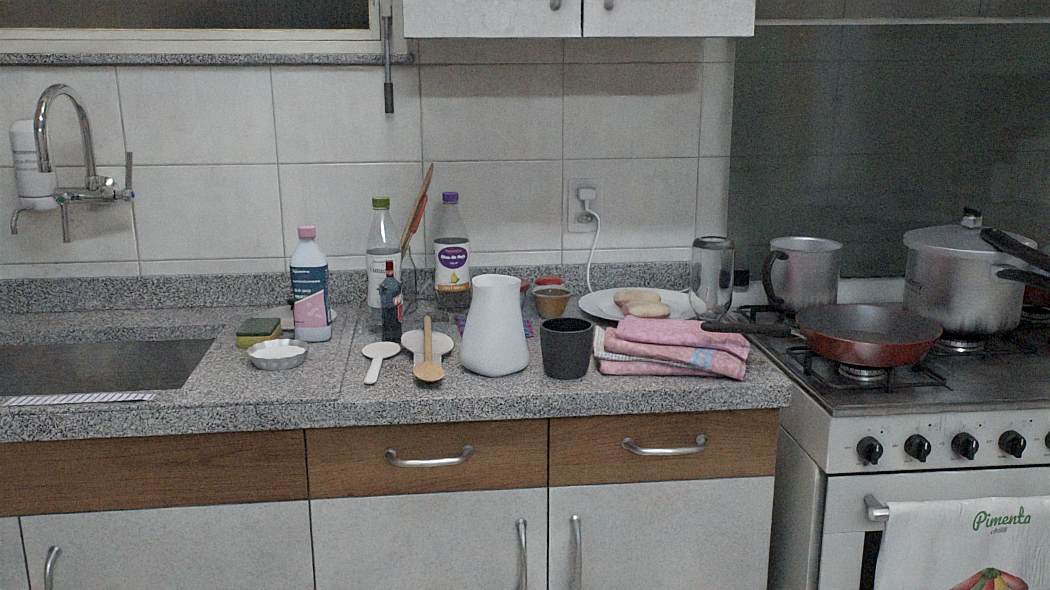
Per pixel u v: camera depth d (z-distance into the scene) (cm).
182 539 151.1
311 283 170.2
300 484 150.7
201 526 150.8
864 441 148.3
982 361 168.2
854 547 153.9
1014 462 153.4
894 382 153.2
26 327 183.4
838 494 150.9
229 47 189.4
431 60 190.2
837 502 151.3
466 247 189.4
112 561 150.8
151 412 141.8
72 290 193.0
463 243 188.4
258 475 149.5
